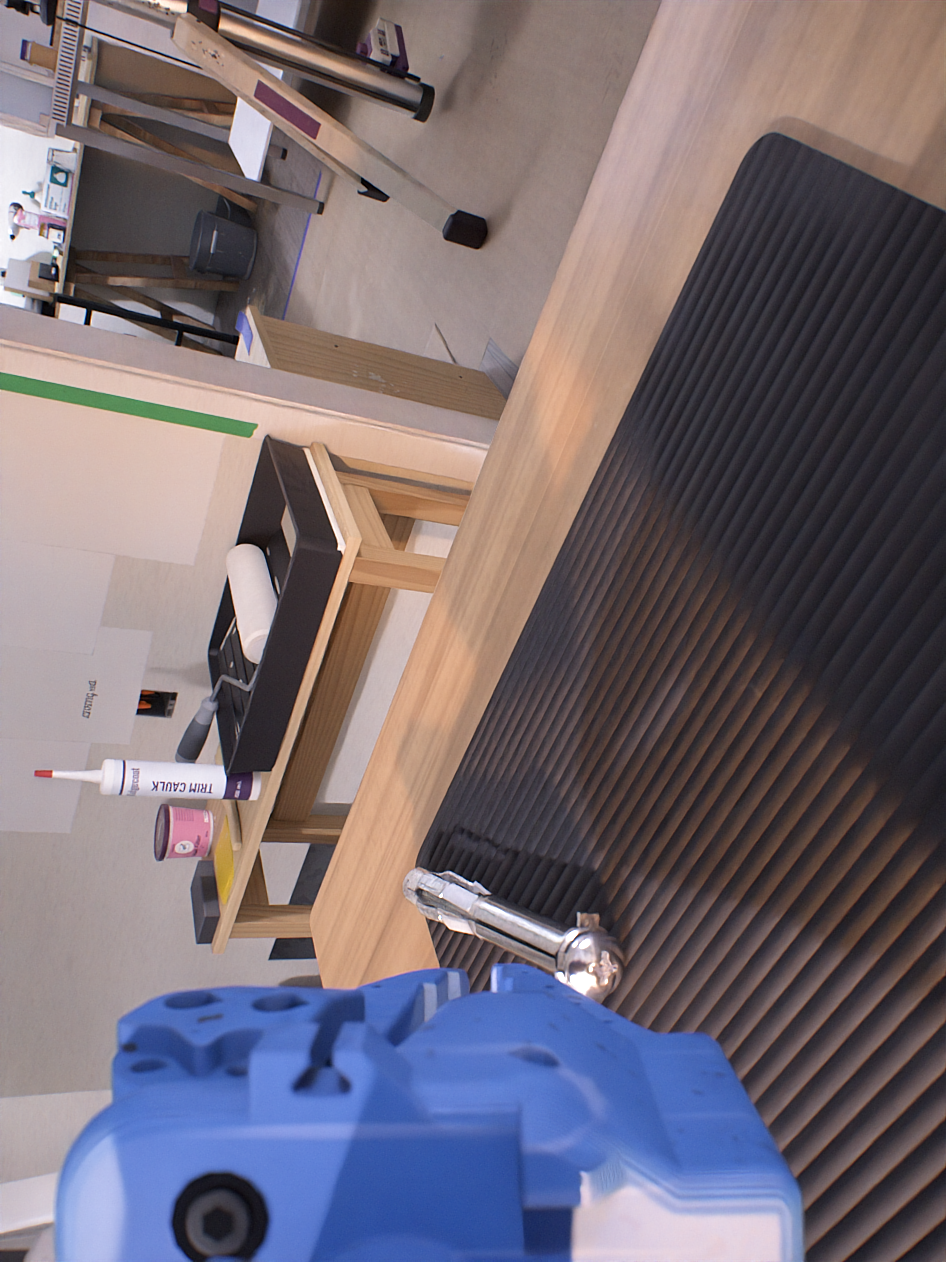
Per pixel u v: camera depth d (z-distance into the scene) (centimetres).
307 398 148.1
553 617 23.0
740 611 17.3
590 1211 8.6
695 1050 11.3
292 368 173.9
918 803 13.6
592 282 24.1
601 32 184.6
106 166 474.8
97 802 175.6
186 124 398.3
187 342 483.2
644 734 19.4
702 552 18.5
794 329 17.0
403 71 237.0
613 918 19.6
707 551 18.3
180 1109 8.7
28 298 399.8
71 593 151.4
